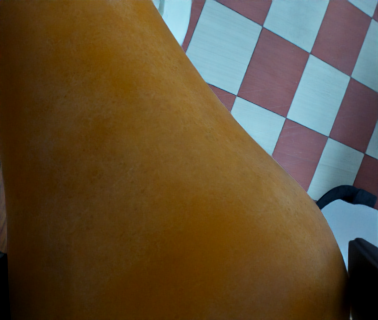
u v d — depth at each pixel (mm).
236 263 91
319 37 1736
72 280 92
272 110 1710
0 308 111
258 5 1586
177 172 95
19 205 103
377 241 1703
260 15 1599
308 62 1737
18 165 103
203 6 1497
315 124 1819
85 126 97
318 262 99
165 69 104
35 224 99
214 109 107
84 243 93
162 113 99
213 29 1530
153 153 96
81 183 95
